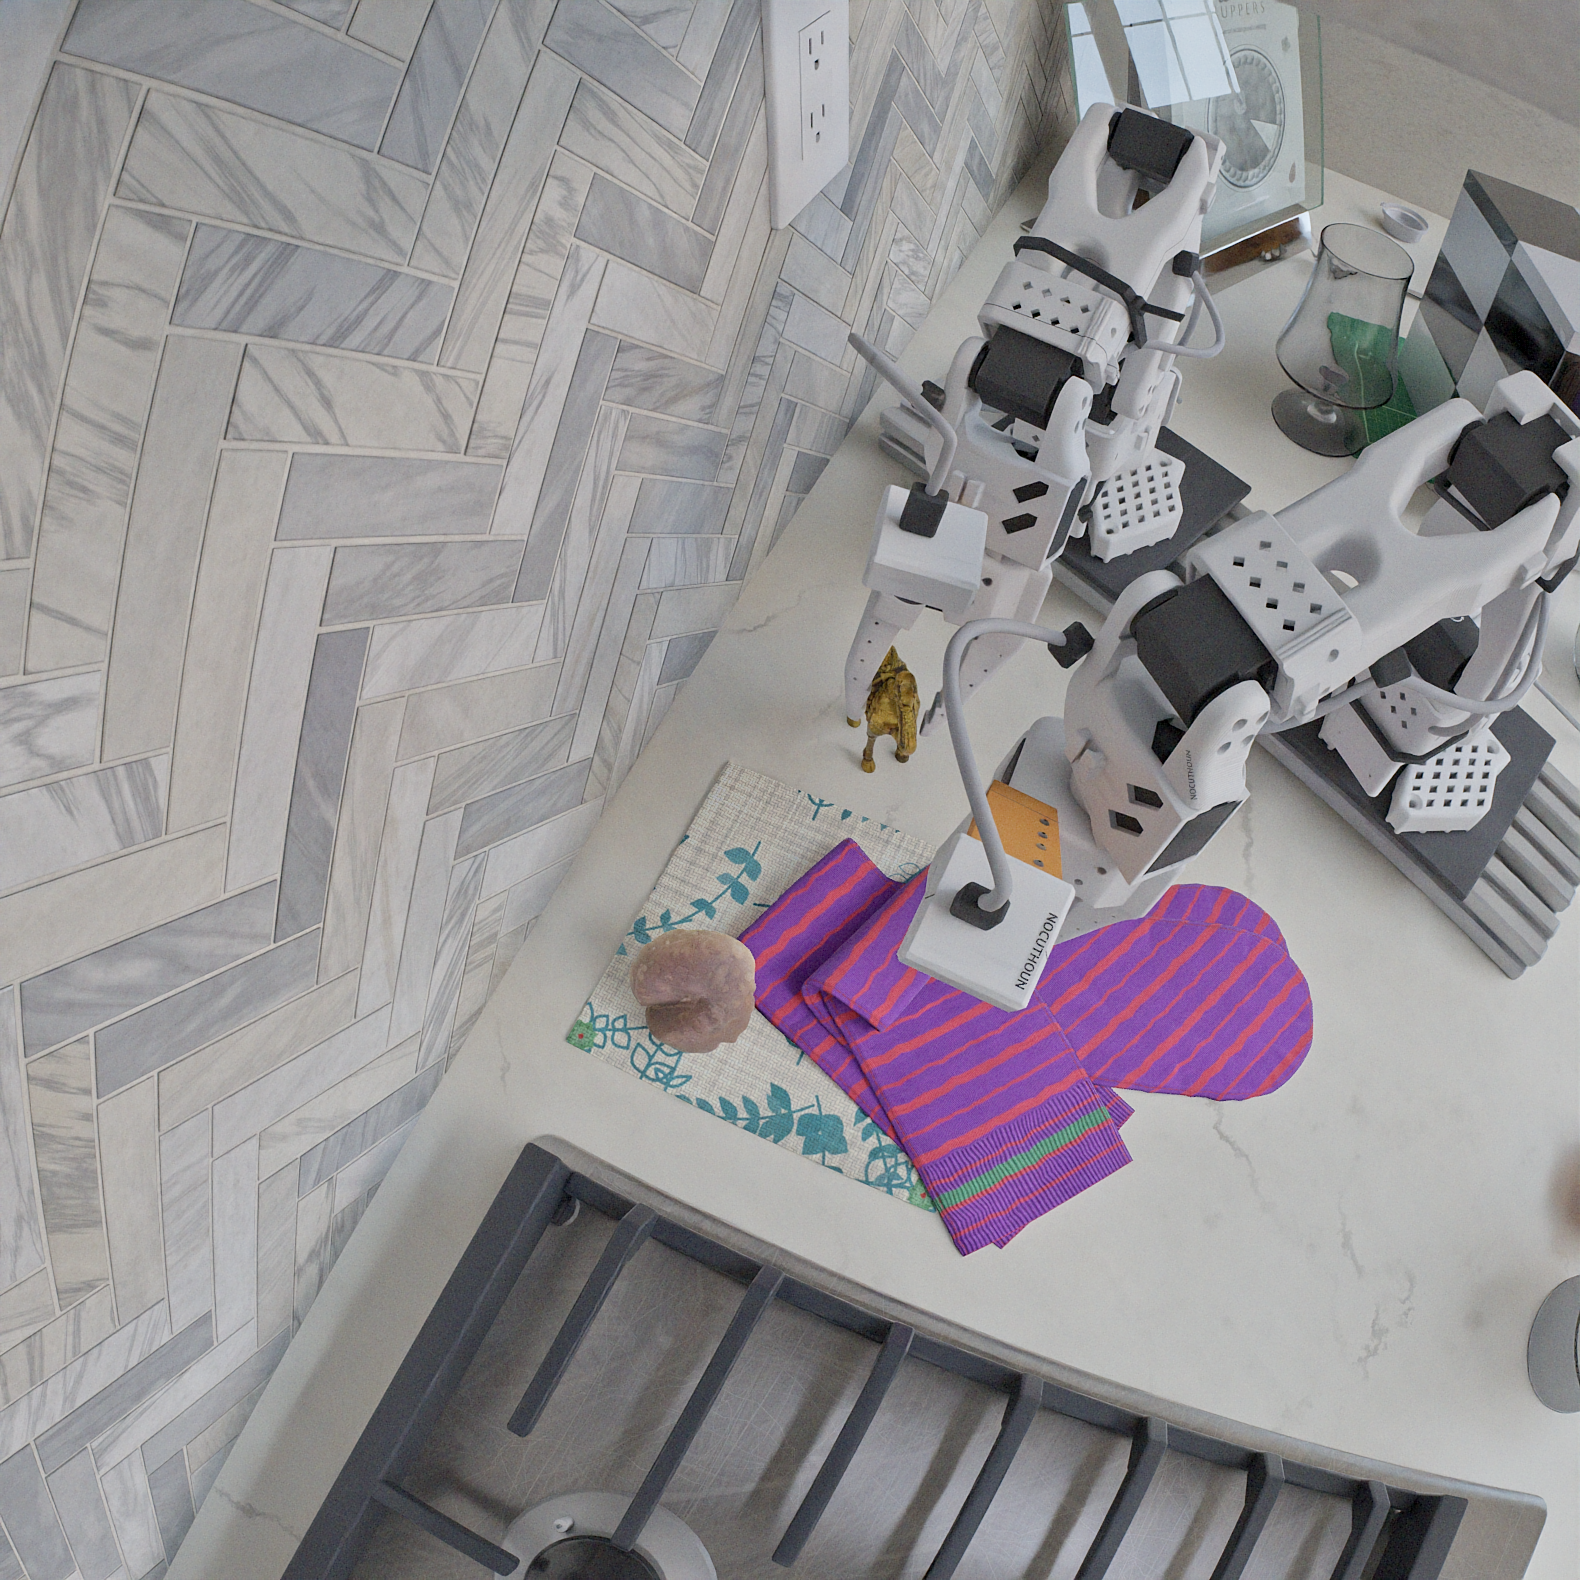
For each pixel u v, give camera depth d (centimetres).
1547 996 46.7
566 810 50.1
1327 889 50.8
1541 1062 45.0
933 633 59.5
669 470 46.6
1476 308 57.6
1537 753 50.0
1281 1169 43.9
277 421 24.6
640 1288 42.3
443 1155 46.1
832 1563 35.9
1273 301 75.9
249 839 29.7
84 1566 28.6
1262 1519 31.7
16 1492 24.5
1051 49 77.4
